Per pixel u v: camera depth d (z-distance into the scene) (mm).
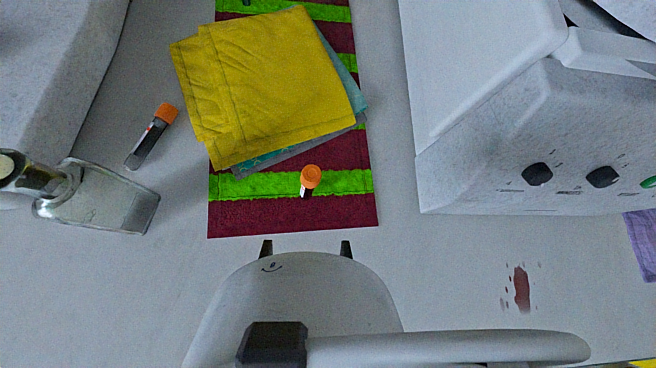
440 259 294
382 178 309
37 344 211
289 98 291
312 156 296
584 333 302
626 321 316
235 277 95
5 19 228
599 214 325
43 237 232
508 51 177
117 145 264
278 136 285
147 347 224
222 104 279
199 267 248
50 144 225
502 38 182
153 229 249
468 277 295
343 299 81
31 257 226
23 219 233
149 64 294
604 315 313
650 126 179
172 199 260
